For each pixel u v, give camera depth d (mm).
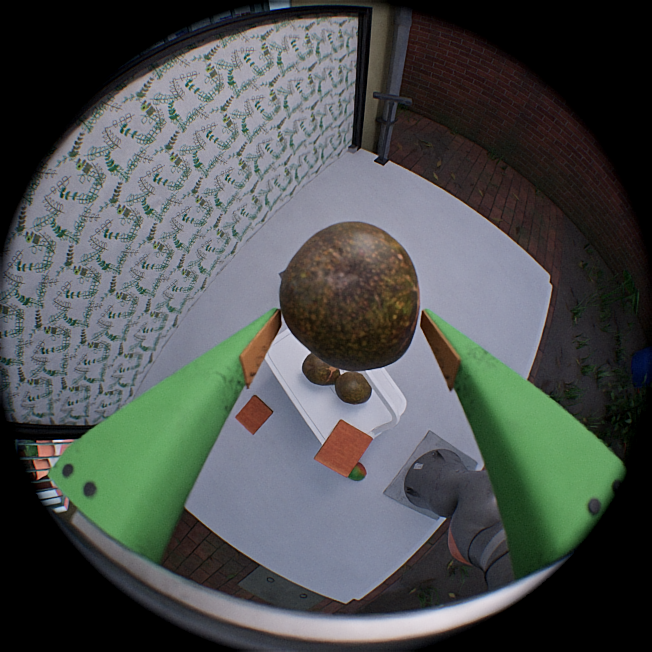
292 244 1009
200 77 323
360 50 553
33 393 334
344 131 998
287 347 618
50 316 354
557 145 1348
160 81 253
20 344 266
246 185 784
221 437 825
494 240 1014
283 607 1082
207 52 265
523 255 996
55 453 725
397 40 683
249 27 256
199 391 65
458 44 1037
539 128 1365
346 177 1106
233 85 416
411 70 1756
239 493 770
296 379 598
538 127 1365
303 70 523
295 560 690
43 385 374
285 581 1180
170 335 916
